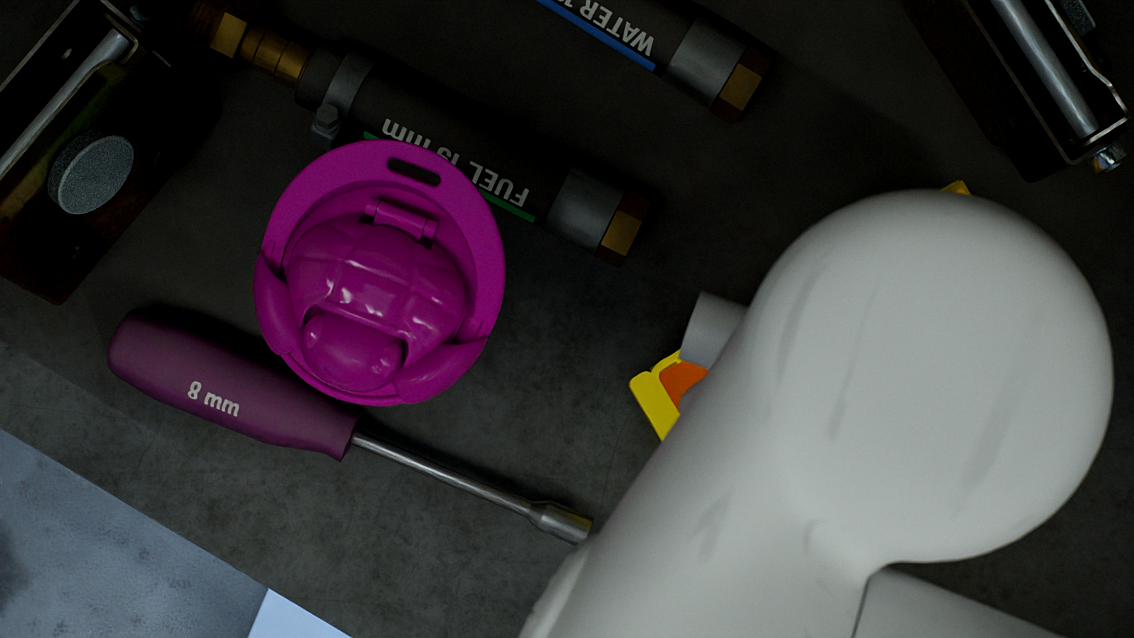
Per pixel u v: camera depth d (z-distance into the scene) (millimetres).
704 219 786
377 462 779
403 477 779
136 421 777
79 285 778
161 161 759
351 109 758
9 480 1664
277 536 776
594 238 759
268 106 784
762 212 787
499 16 788
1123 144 792
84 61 721
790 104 789
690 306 785
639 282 785
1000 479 359
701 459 371
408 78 786
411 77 786
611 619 364
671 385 778
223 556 775
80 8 718
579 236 761
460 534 778
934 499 360
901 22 792
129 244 780
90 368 778
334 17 786
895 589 378
